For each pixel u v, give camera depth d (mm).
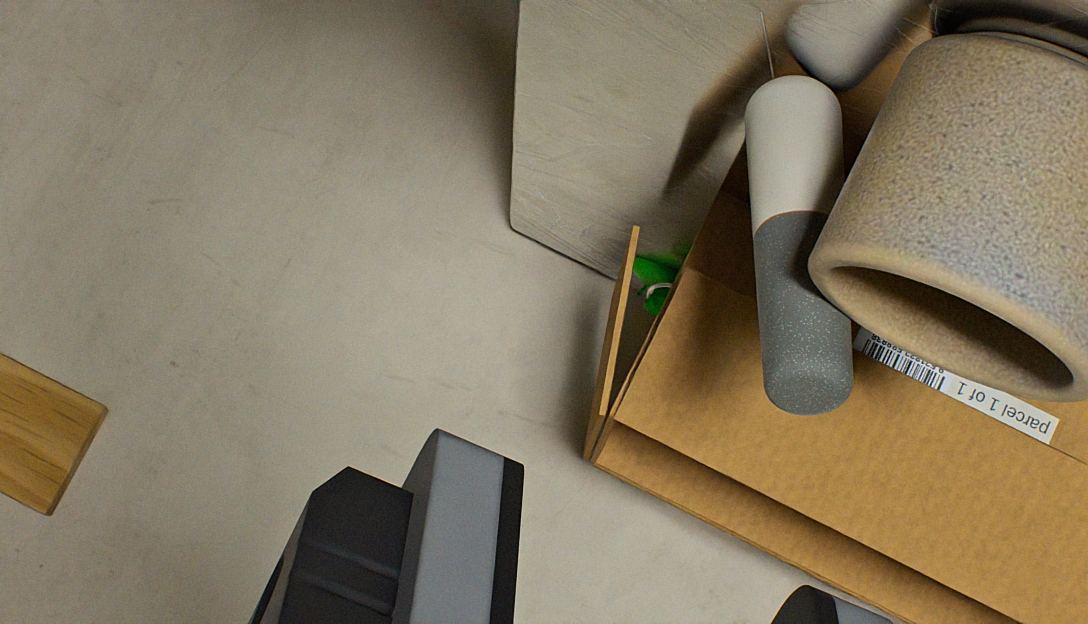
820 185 792
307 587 127
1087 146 675
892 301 761
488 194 1382
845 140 885
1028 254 666
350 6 1404
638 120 1000
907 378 991
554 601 1332
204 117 1385
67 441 1325
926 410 992
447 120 1391
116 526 1331
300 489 1340
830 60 807
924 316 764
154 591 1324
